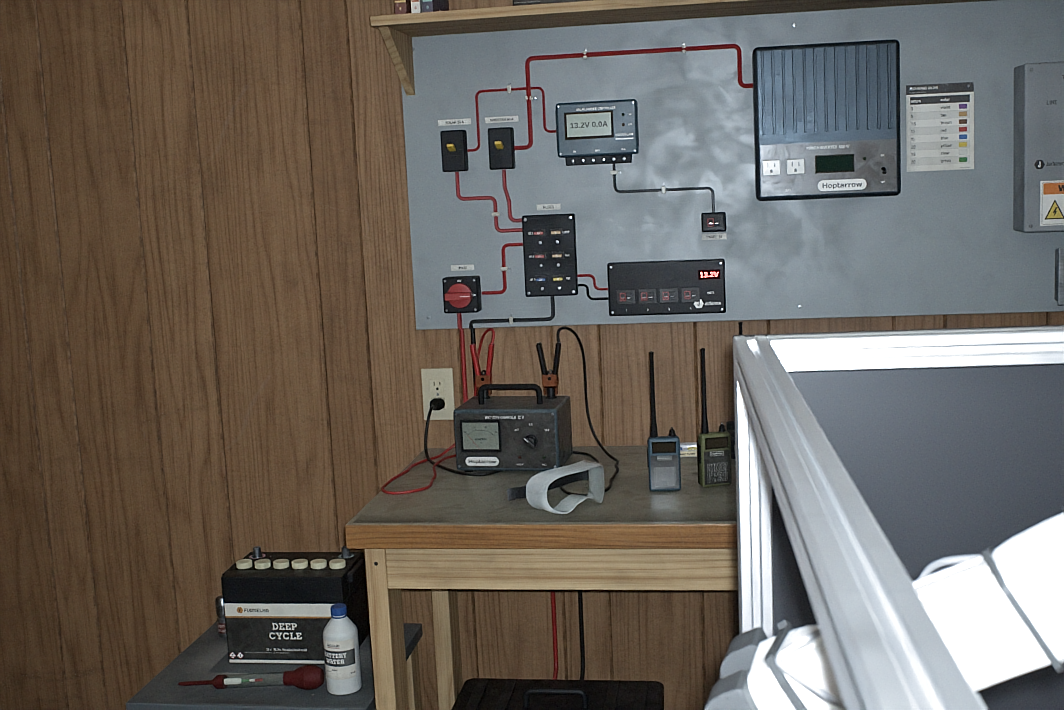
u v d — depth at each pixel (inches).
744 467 42.61
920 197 95.18
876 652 14.64
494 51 98.41
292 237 104.18
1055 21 91.76
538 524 80.29
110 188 105.98
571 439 98.39
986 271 95.26
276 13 101.48
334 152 102.52
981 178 94.28
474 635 107.24
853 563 18.77
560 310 100.79
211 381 107.26
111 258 106.94
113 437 109.49
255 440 107.47
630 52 96.45
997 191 94.24
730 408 100.77
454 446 104.81
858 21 93.90
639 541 79.31
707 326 100.04
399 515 84.07
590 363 101.96
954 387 42.55
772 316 98.28
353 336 104.69
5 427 110.97
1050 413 42.31
